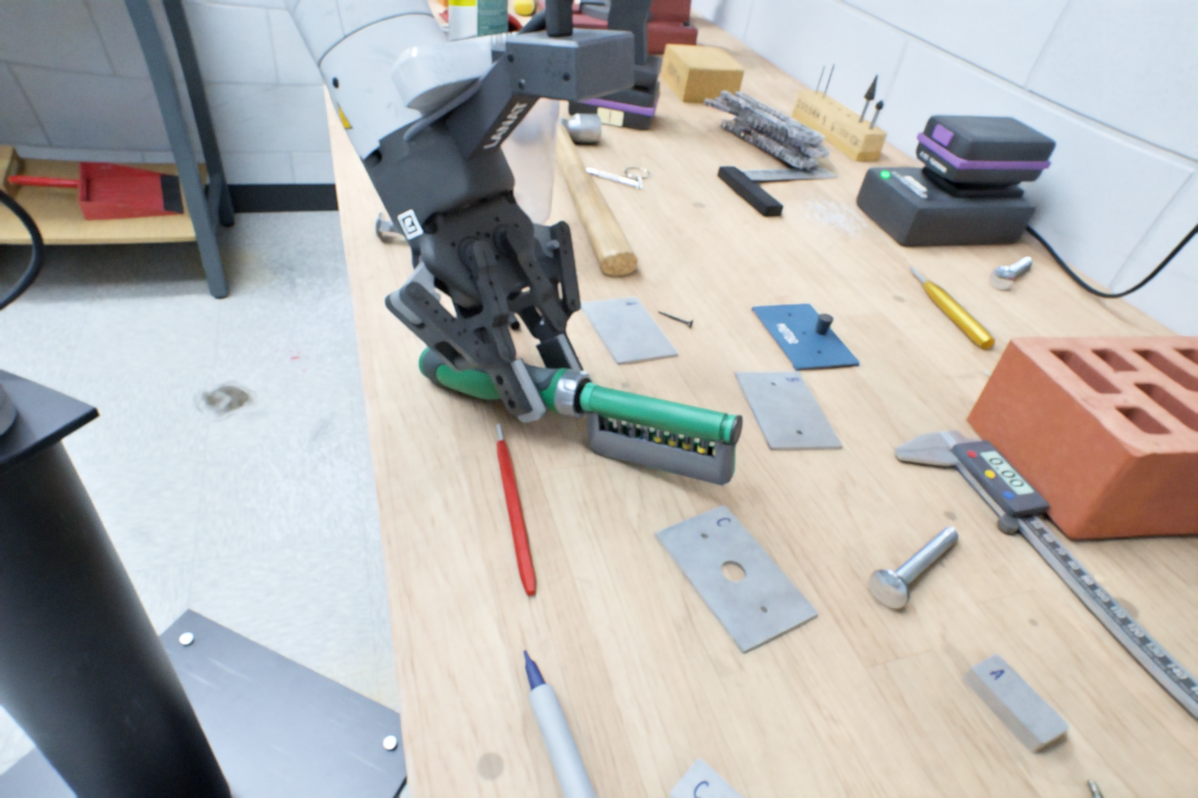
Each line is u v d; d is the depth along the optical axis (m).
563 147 0.765
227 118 2.200
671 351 0.541
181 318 1.937
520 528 0.390
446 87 0.343
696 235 0.698
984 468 0.468
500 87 0.344
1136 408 0.437
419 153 0.378
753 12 1.248
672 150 0.856
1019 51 0.787
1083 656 0.384
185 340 1.871
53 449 0.610
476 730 0.314
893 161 0.917
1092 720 0.357
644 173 0.795
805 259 0.687
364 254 0.594
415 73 0.332
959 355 0.592
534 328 0.455
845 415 0.513
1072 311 0.673
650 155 0.836
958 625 0.388
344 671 1.260
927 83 0.907
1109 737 0.352
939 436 0.498
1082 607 0.409
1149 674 0.382
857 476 0.467
